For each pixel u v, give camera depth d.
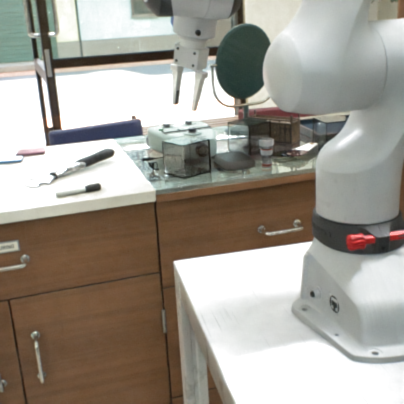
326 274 0.794
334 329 0.782
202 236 1.353
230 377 0.710
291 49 0.694
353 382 0.689
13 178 1.417
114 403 1.405
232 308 0.867
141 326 1.370
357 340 0.750
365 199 0.762
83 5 13.764
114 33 14.146
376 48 0.708
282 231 1.366
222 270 0.990
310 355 0.745
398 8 4.052
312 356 0.743
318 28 0.694
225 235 1.370
